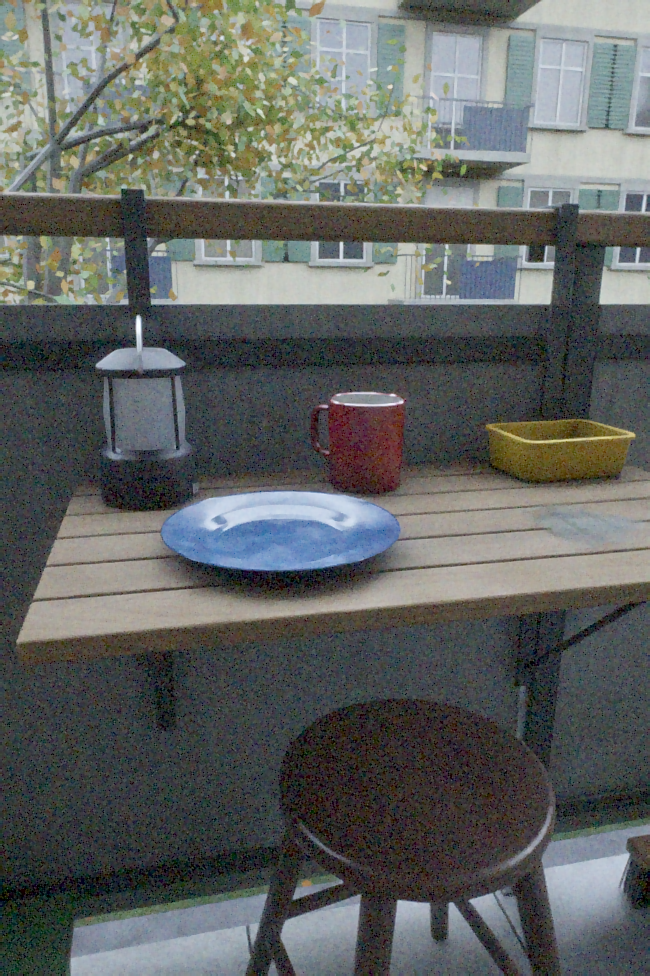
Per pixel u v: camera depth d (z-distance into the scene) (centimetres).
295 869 85.1
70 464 82.4
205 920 111.9
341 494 74.9
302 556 56.5
